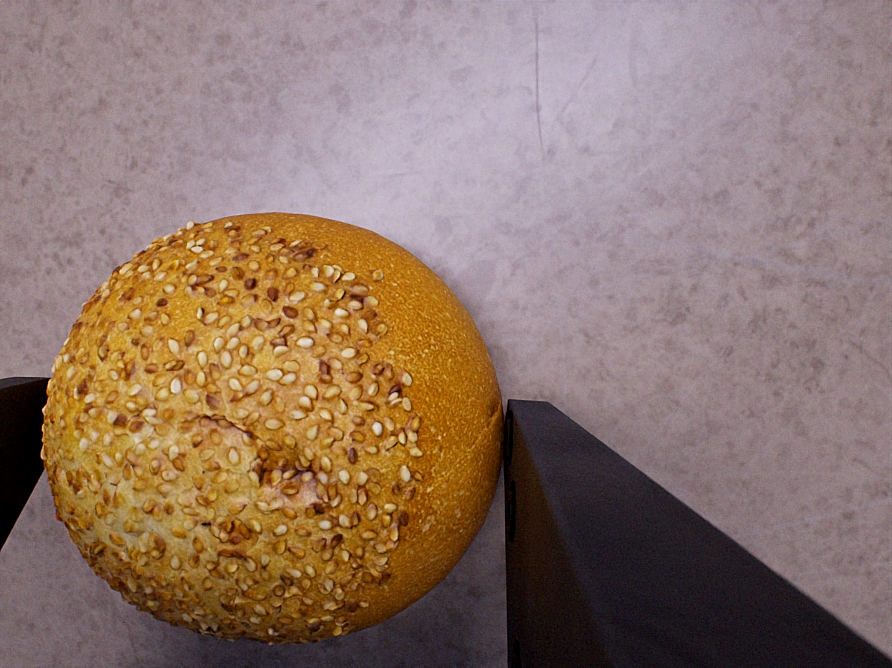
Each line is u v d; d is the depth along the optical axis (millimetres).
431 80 108
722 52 103
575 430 79
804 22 102
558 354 110
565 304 109
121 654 122
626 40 104
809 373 106
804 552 109
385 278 88
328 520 80
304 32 109
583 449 70
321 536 81
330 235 91
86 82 113
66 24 113
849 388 106
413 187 110
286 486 80
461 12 107
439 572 94
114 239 115
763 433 108
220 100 111
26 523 122
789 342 106
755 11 102
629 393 109
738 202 105
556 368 110
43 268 117
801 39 102
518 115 107
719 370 108
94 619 122
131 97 113
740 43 103
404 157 109
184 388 79
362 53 109
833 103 102
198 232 91
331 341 80
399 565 87
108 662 123
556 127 107
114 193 115
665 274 107
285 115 111
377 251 91
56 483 88
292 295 82
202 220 114
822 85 102
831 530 108
